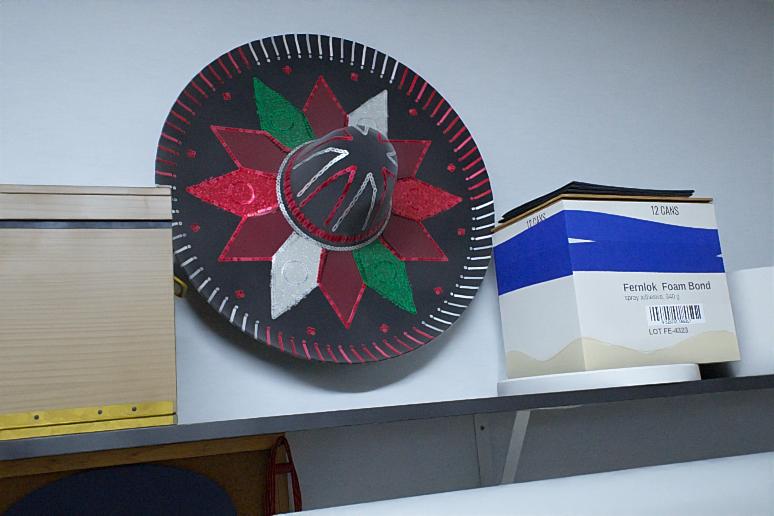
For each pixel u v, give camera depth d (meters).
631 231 1.117
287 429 0.855
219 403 1.127
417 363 1.244
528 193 1.387
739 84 1.620
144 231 0.871
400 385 1.226
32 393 0.798
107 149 1.152
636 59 1.540
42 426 0.794
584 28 1.513
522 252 1.185
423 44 1.380
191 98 1.165
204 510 1.073
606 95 1.495
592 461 1.313
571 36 1.497
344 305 1.174
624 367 1.061
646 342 1.084
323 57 1.292
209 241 1.123
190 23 1.239
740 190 1.557
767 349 1.165
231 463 1.104
